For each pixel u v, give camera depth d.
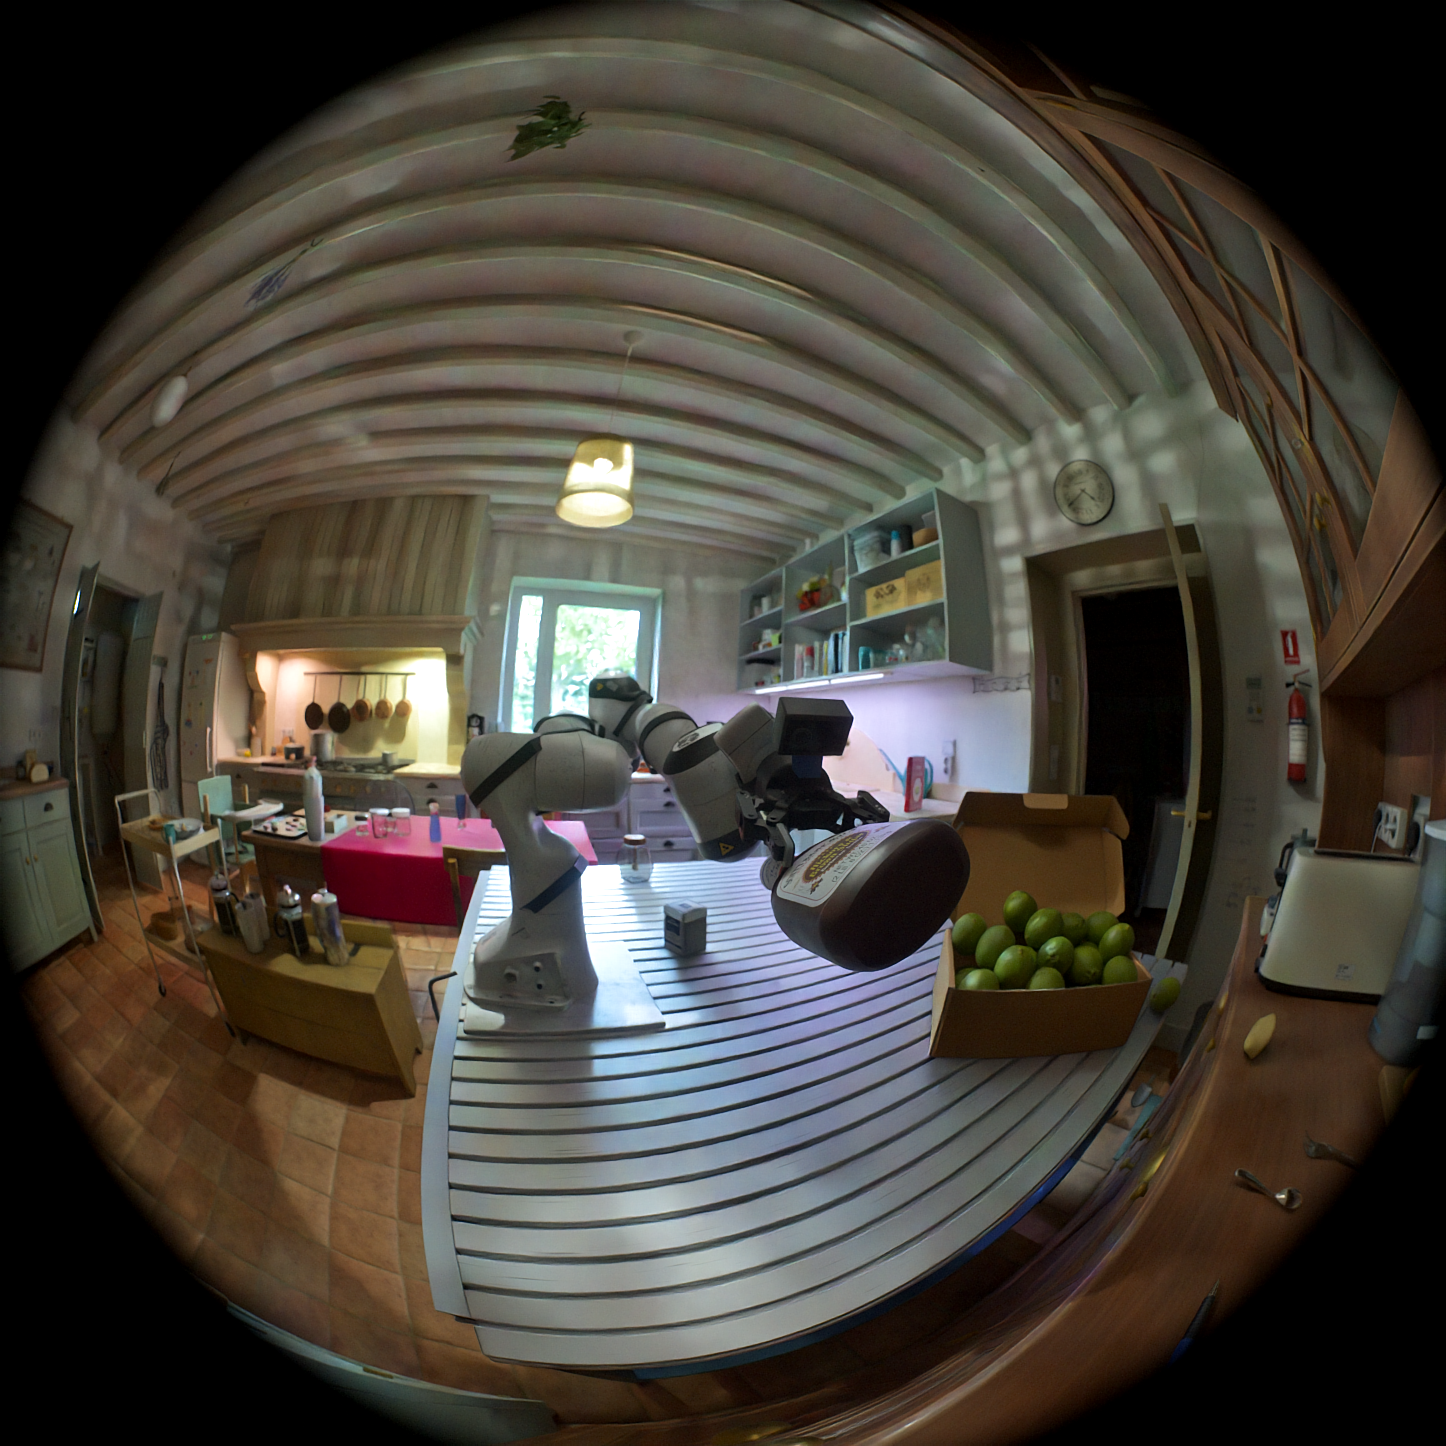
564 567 3.442
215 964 0.515
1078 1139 0.219
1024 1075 0.372
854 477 2.431
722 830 0.592
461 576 2.595
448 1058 0.385
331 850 1.135
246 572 2.016
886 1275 0.130
